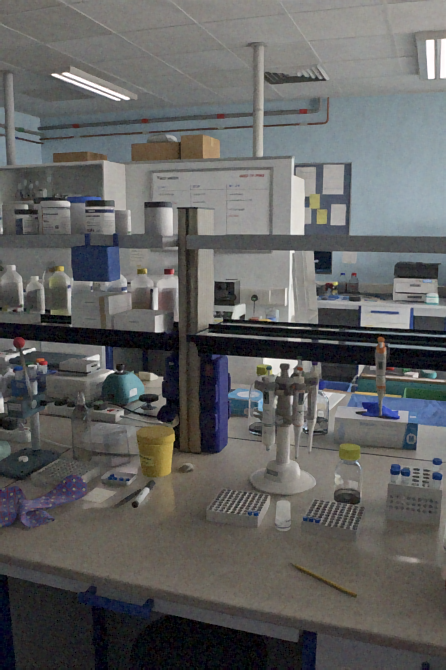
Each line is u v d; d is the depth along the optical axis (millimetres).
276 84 5579
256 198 4255
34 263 4966
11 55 4578
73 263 1689
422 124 5878
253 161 4231
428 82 5402
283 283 4304
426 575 1188
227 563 1237
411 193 6020
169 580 1175
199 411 1827
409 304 5514
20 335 1978
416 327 6168
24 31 4009
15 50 4448
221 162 4307
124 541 1323
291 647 1719
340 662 1091
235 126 6494
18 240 1821
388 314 5587
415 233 6070
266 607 1090
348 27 3941
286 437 1607
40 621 1646
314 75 5233
